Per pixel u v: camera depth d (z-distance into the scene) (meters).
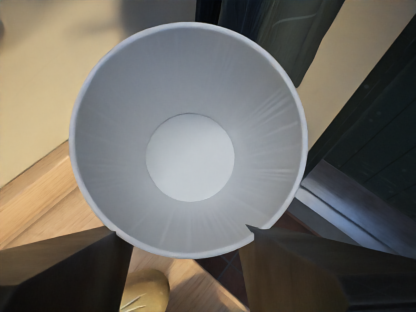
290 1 0.285
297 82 0.544
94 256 0.074
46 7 0.179
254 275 0.100
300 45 0.348
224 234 0.117
